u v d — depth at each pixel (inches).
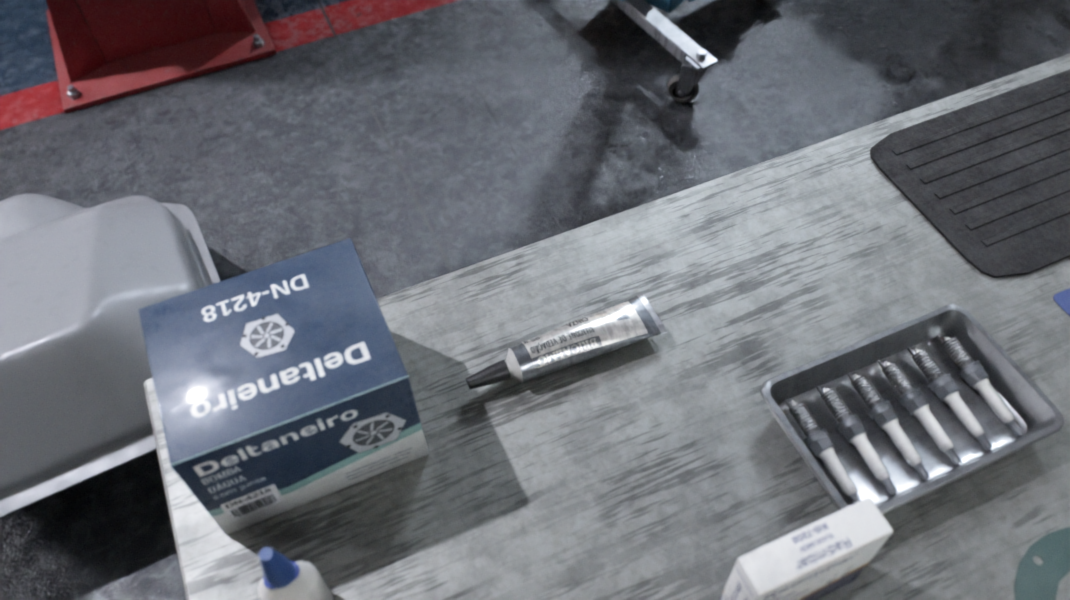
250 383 24.12
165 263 61.99
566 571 25.54
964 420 27.57
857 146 35.51
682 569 25.48
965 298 30.90
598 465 27.51
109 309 57.40
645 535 26.12
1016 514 26.18
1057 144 35.08
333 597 25.29
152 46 94.59
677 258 32.34
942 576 25.15
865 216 33.29
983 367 28.42
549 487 27.12
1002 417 27.63
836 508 26.45
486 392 29.19
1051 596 24.70
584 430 28.25
